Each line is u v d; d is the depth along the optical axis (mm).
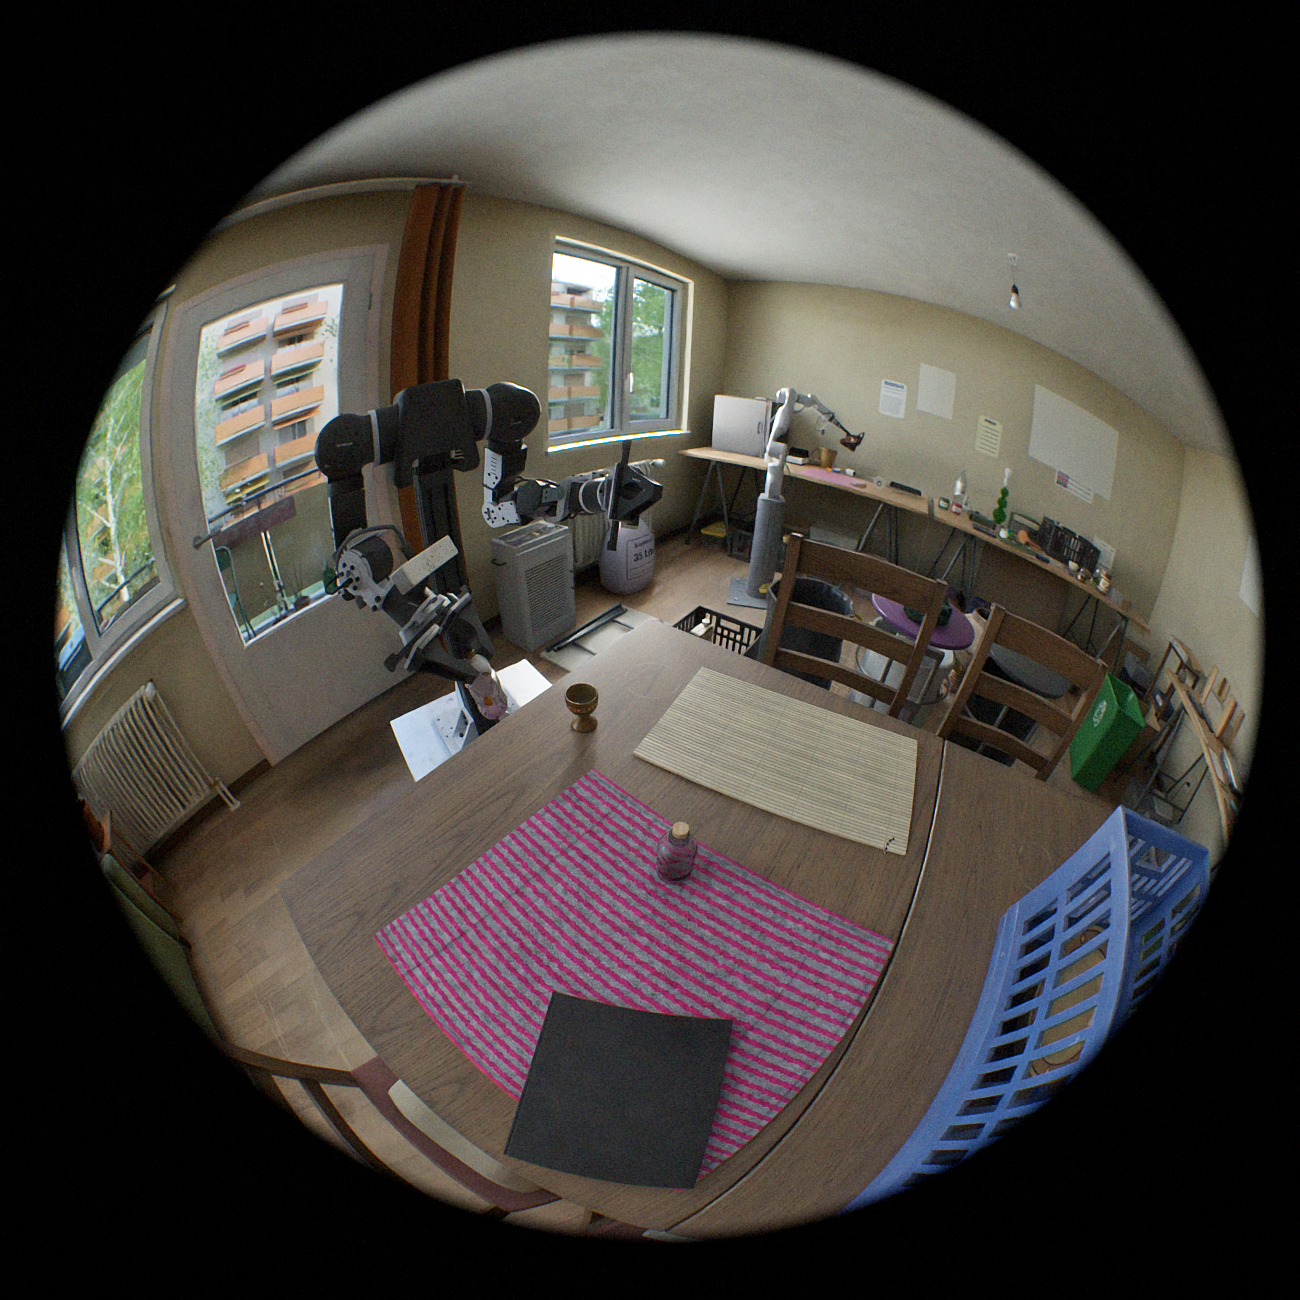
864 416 2643
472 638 471
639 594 2538
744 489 3585
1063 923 156
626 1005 271
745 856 428
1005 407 1855
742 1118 150
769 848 436
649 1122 147
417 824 422
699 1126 142
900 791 489
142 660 472
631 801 488
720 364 3017
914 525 2804
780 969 301
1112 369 792
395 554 1519
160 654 569
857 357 2414
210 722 835
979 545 2503
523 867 396
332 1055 302
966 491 2397
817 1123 127
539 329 1604
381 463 504
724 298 2655
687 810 484
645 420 2701
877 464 2772
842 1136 100
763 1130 133
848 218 1011
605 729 596
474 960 289
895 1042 195
